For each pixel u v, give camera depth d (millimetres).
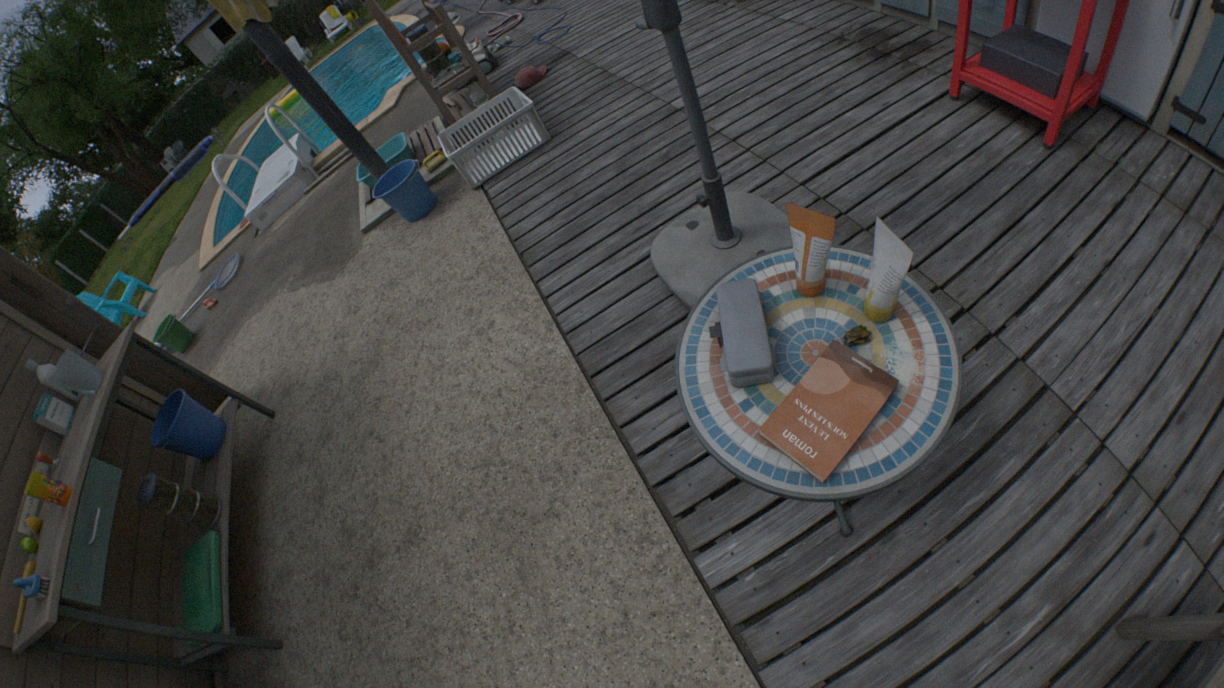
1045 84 1017
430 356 1719
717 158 1685
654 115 2014
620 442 1231
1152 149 901
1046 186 1049
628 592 1005
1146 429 641
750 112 1775
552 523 1176
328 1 14872
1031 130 1165
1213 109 651
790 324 675
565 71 2689
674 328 1352
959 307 1017
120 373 1241
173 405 1599
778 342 668
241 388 2248
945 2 1462
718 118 1825
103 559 853
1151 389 668
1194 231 732
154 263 5555
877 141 1422
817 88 1700
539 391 1430
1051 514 686
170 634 918
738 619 874
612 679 900
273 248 3170
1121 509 605
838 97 1637
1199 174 773
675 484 1103
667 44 854
